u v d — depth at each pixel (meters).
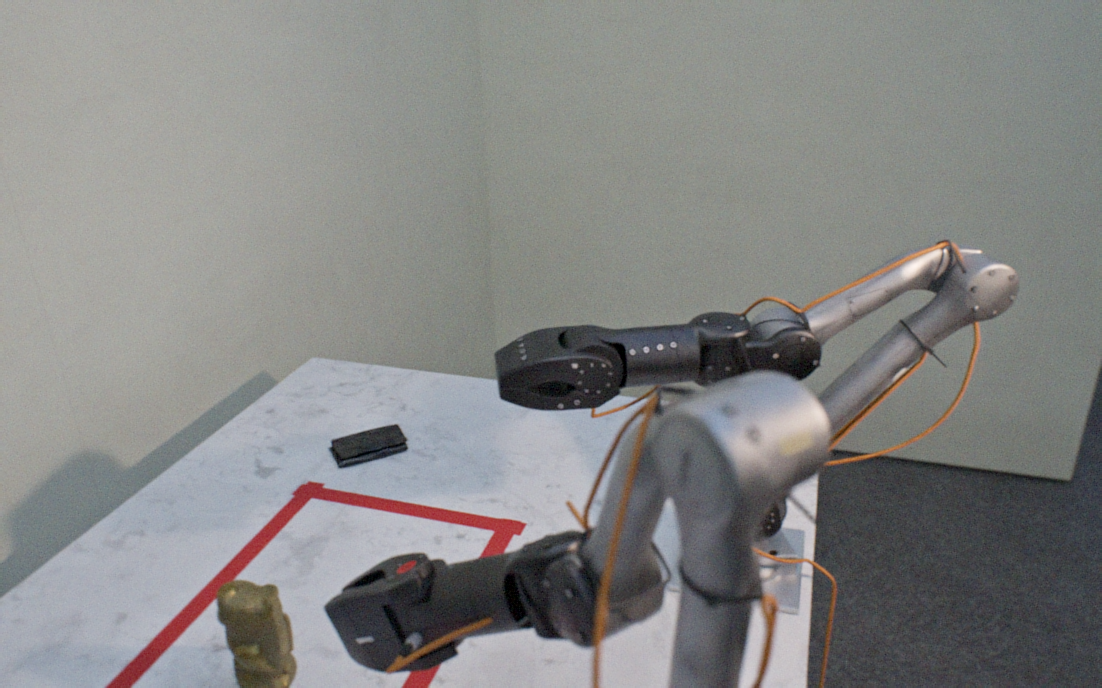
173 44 1.427
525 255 2.900
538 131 2.710
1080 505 2.548
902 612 2.159
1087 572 2.278
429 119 2.373
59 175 1.240
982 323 2.537
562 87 2.631
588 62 2.577
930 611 2.160
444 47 2.419
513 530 1.132
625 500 0.474
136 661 0.937
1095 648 2.034
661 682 0.892
